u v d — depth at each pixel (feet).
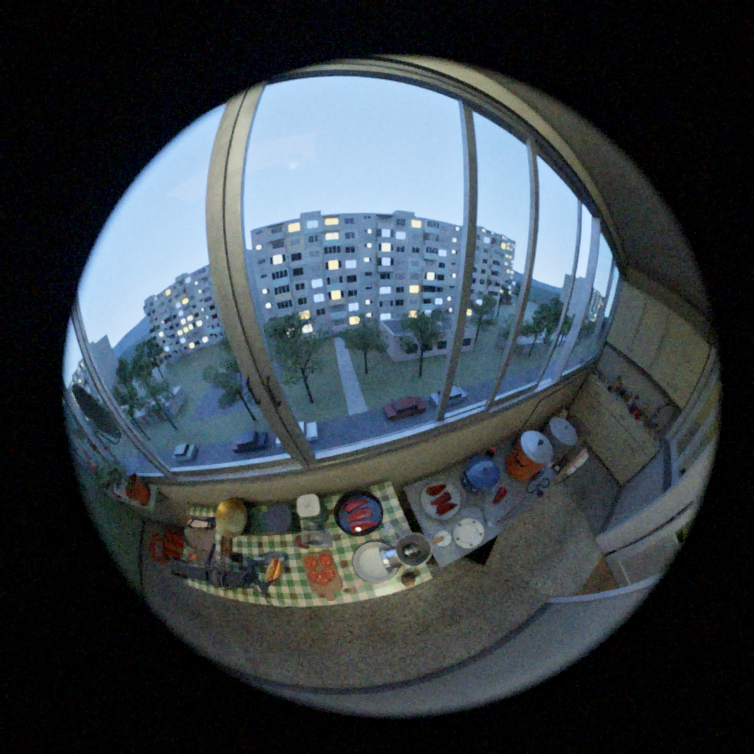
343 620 1.937
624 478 3.058
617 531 1.531
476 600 2.263
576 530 2.920
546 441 2.939
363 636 1.588
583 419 5.692
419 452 2.791
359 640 1.469
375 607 2.344
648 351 2.321
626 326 3.197
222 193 0.389
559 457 3.730
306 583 1.447
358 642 1.412
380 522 2.223
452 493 3.093
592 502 3.429
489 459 3.267
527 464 2.820
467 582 2.755
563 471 2.751
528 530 3.570
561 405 5.478
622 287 2.787
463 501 2.902
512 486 3.124
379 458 2.526
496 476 2.944
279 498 2.405
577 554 2.229
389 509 2.535
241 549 1.568
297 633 1.288
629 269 2.264
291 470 2.171
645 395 2.912
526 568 2.626
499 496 2.898
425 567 1.777
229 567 1.216
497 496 2.917
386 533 2.207
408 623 1.954
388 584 1.581
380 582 1.526
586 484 4.110
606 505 3.015
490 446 4.027
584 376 5.231
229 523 1.599
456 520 2.732
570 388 4.837
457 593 2.542
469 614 1.955
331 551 1.928
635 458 2.696
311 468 2.258
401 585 1.568
